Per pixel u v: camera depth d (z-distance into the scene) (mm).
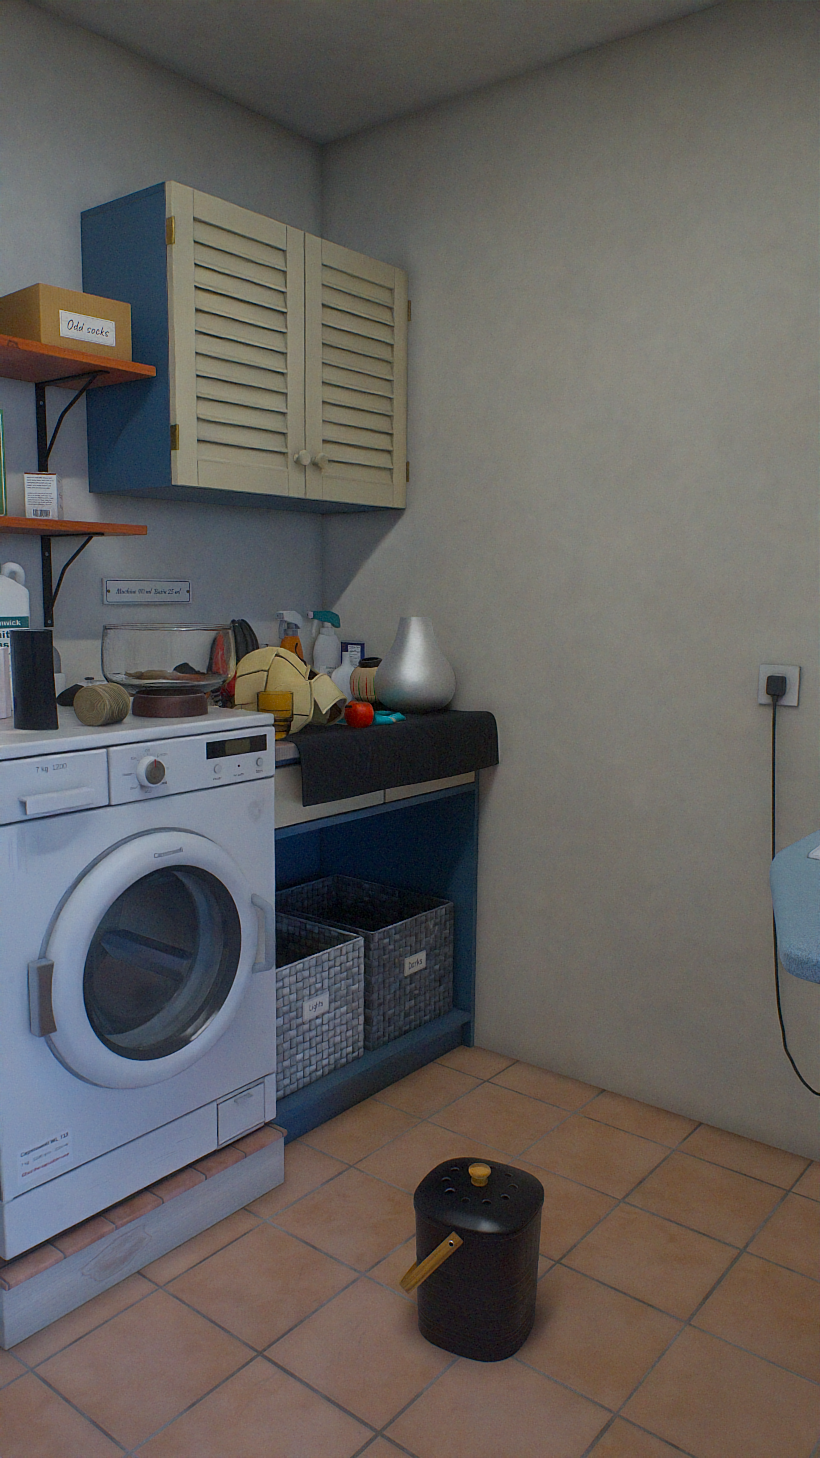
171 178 2449
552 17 2178
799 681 2152
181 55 2348
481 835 2709
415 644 2551
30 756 1703
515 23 2202
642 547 2348
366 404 2599
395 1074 2574
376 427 2629
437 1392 1583
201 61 2374
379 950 2507
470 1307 1636
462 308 2584
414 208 2644
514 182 2458
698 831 2332
